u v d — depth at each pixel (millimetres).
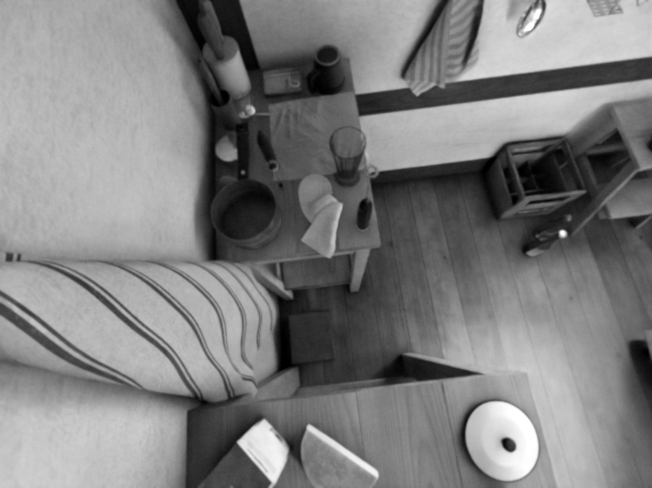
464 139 1421
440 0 806
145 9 605
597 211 1428
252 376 746
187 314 432
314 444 527
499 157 1549
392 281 1573
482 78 1078
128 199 483
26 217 317
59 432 324
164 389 430
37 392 307
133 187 499
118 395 413
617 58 1061
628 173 1243
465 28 864
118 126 480
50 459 311
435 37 843
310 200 787
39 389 309
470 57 911
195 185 738
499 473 517
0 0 317
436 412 557
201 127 821
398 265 1595
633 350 1429
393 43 910
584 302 1499
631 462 1309
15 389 287
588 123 1409
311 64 913
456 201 1678
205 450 558
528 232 1610
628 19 922
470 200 1675
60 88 379
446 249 1606
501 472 516
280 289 1264
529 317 1492
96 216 412
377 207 1690
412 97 1127
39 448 302
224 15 780
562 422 1362
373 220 767
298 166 819
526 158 1593
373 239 753
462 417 552
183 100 729
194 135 769
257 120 867
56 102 371
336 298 1563
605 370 1411
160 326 376
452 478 527
